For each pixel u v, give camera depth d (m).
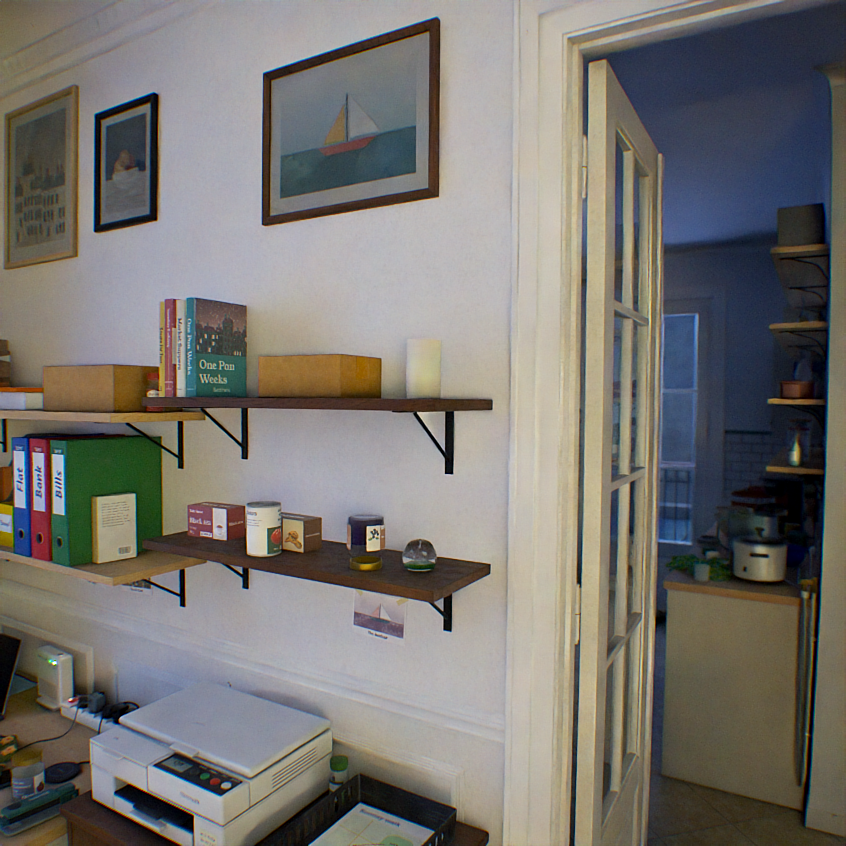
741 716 2.852
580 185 1.339
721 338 5.518
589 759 1.425
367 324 1.549
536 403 1.334
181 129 1.850
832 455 2.565
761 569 2.922
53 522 1.723
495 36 1.366
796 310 4.561
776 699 2.780
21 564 2.337
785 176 3.760
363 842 1.337
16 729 1.895
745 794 2.849
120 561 1.757
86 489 1.730
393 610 1.534
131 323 1.982
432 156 1.430
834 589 2.573
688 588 2.948
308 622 1.666
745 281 5.425
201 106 1.808
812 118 2.966
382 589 1.258
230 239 1.764
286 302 1.671
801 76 2.577
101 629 2.106
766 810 2.748
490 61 1.373
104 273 2.043
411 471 1.500
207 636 1.850
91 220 2.070
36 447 1.751
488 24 1.373
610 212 1.413
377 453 1.545
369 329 1.546
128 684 2.037
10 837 1.418
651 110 2.932
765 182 3.874
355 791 1.486
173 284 1.882
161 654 1.959
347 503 1.593
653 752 3.233
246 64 1.720
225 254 1.775
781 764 2.774
